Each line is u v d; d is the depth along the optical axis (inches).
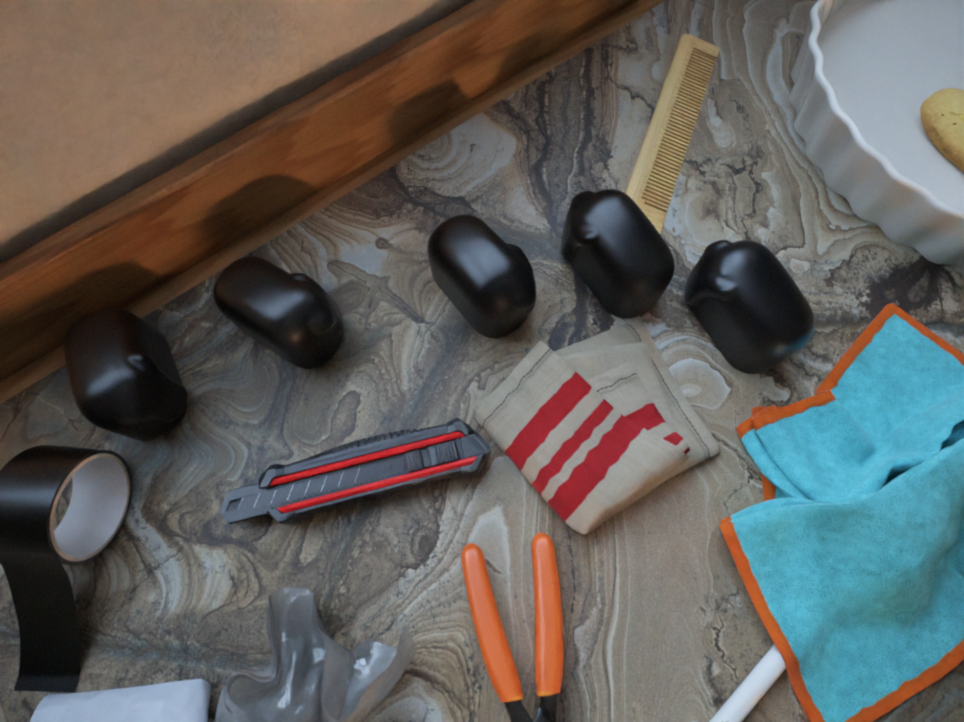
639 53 17.79
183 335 14.58
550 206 15.80
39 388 14.13
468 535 12.70
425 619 12.10
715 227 15.47
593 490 12.12
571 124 16.83
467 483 13.11
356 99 14.30
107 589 12.42
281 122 13.56
